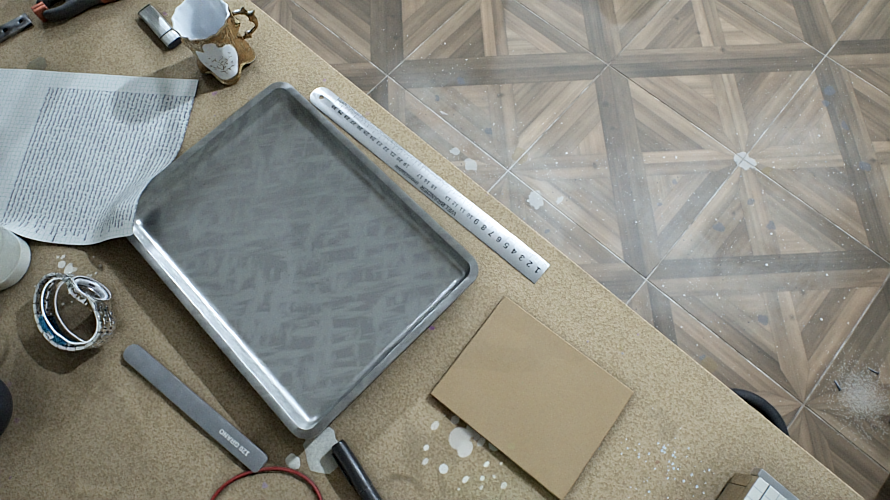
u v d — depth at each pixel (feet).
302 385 1.666
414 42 5.441
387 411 1.644
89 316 1.750
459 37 5.451
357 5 5.597
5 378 1.692
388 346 1.696
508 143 5.069
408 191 1.869
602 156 5.012
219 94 2.004
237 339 1.705
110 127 1.965
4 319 1.752
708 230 4.771
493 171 4.982
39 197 1.884
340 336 1.711
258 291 1.761
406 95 5.250
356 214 1.839
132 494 1.582
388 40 5.454
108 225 1.775
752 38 5.394
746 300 4.570
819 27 5.426
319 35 5.488
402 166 1.896
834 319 4.507
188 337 1.724
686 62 5.317
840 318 4.509
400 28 5.497
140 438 1.630
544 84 5.263
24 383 1.687
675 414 1.627
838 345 4.440
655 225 4.793
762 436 1.603
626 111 5.156
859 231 4.744
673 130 5.085
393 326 1.718
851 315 4.515
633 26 5.461
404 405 1.649
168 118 1.974
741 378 4.372
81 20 2.123
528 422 1.609
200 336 1.724
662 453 1.593
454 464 1.594
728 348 4.448
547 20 5.500
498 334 1.691
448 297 1.667
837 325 4.491
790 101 5.164
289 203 1.855
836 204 4.826
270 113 1.961
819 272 4.635
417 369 1.681
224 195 1.869
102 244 1.827
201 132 1.955
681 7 5.525
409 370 1.681
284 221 1.835
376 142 1.927
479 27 5.485
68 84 2.028
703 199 4.863
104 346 1.719
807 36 5.394
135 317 1.747
